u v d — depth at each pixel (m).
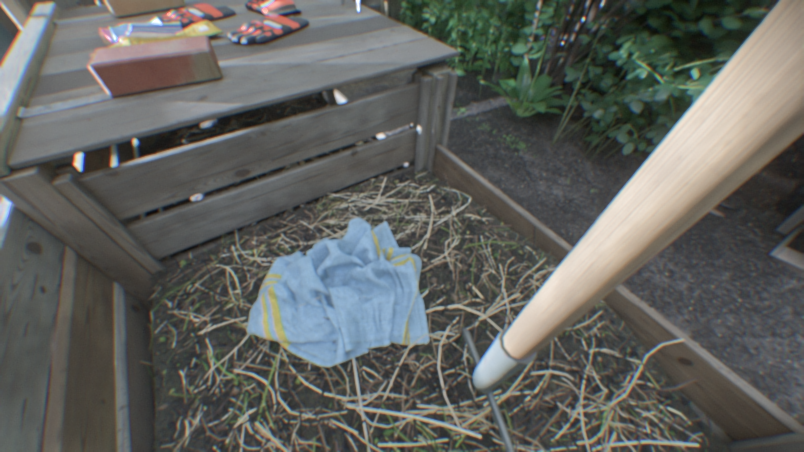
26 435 0.396
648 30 1.953
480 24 2.727
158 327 0.658
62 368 0.499
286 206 0.904
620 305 0.669
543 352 0.549
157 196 0.690
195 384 0.557
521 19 2.379
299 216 0.862
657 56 1.771
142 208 0.690
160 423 0.521
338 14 1.099
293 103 1.677
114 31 0.928
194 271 0.755
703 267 1.524
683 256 1.569
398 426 0.474
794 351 1.250
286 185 0.856
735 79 0.117
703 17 1.812
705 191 0.137
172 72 0.679
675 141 0.140
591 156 2.144
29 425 0.405
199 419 0.514
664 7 1.815
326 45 0.887
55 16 1.067
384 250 0.601
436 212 0.822
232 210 0.816
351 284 0.583
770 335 1.294
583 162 2.099
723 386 0.555
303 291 0.529
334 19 1.058
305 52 0.851
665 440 0.506
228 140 0.692
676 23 1.766
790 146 1.805
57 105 0.644
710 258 1.558
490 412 0.478
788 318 1.343
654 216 0.154
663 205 0.149
